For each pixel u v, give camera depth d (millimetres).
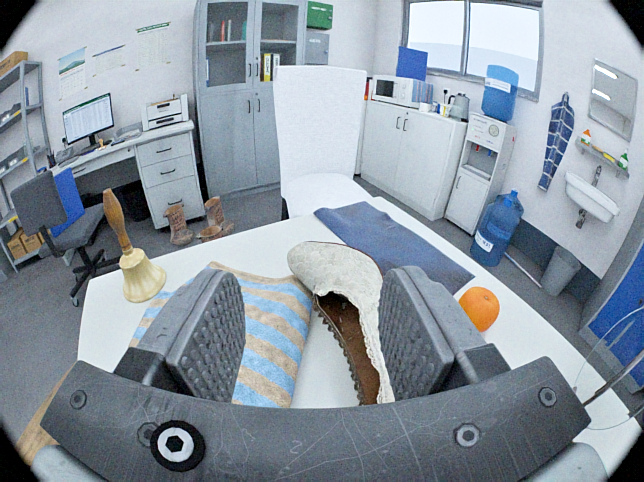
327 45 2014
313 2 1612
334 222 457
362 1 1877
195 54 1261
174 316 53
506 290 334
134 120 1568
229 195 2085
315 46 1968
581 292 1152
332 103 1136
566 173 966
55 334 757
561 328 1001
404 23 1870
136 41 1152
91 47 897
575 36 548
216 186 1953
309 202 1046
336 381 229
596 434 84
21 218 521
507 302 313
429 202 1913
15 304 741
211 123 1644
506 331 269
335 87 1094
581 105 816
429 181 1849
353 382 228
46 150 1079
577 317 1041
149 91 1508
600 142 782
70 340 776
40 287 974
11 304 717
